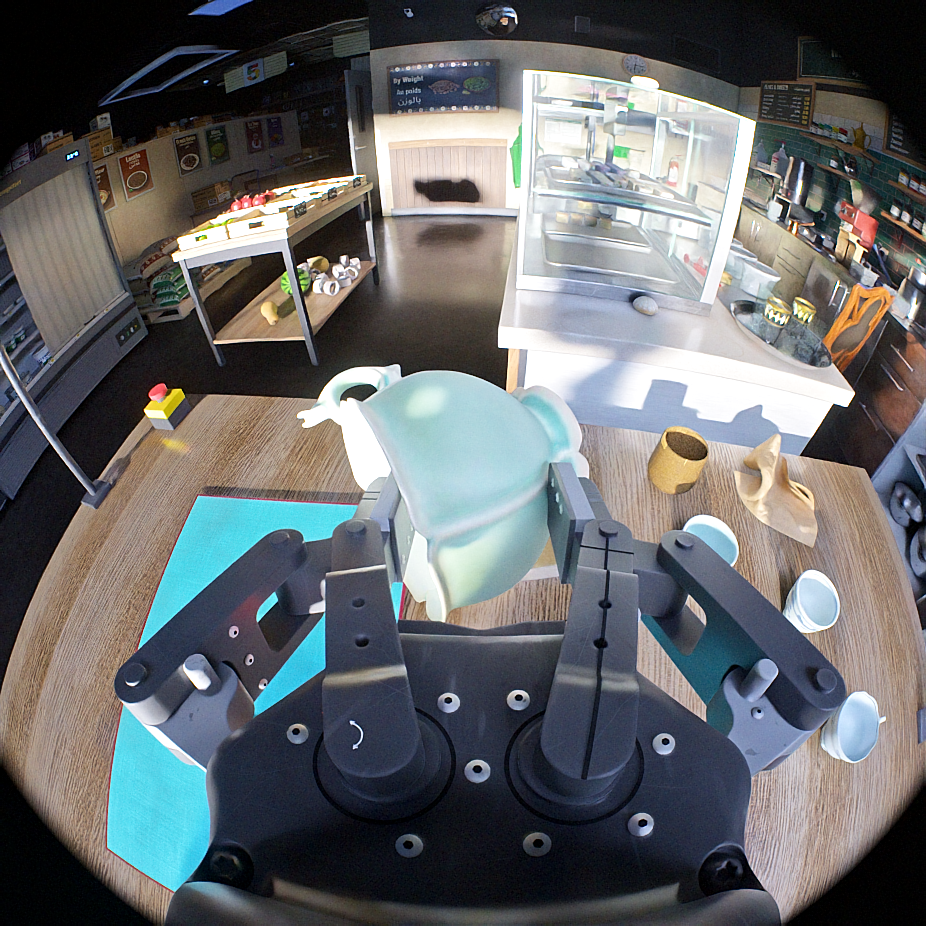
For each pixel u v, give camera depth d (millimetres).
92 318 1970
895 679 296
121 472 592
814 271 1643
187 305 2821
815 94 1286
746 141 403
